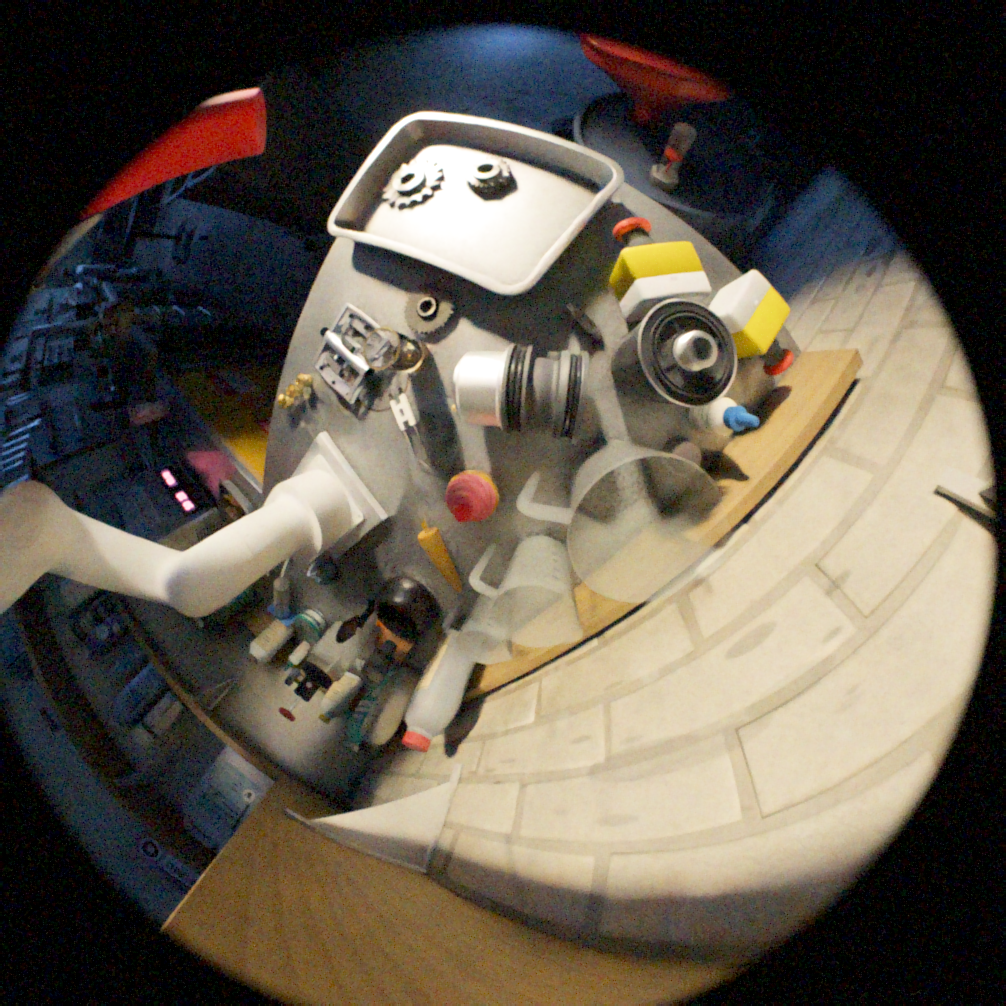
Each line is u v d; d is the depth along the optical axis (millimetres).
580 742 209
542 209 156
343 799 519
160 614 497
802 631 96
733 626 156
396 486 374
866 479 73
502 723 337
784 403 157
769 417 175
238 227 674
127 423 326
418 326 254
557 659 348
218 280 918
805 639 91
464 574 418
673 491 277
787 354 124
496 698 409
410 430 329
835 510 99
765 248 286
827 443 119
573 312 205
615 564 321
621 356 180
